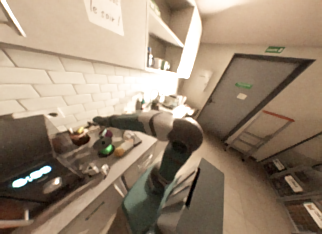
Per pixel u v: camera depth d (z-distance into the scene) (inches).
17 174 7.91
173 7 29.70
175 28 32.81
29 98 15.92
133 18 14.75
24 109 16.03
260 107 59.28
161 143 43.89
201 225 6.50
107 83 25.93
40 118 14.07
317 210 34.70
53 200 12.14
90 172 14.63
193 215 6.90
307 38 34.65
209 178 9.84
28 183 8.87
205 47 64.07
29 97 15.84
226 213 38.87
